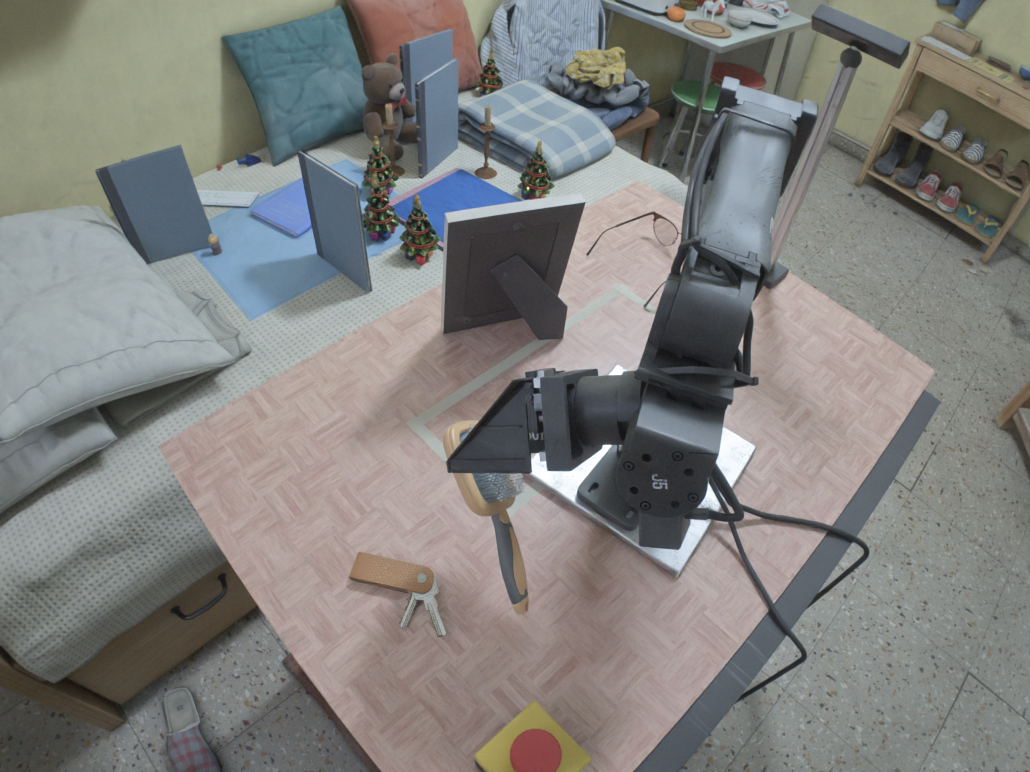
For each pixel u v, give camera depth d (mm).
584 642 578
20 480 853
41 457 867
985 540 1656
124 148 1400
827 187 2859
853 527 678
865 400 802
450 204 1474
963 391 2048
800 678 1390
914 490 1760
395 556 620
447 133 1565
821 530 671
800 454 737
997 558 1617
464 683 545
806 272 2397
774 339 862
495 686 545
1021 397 1842
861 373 834
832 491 705
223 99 1524
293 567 602
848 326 895
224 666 1314
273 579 592
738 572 633
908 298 2359
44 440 876
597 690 549
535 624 586
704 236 425
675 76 3052
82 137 1298
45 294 948
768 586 624
